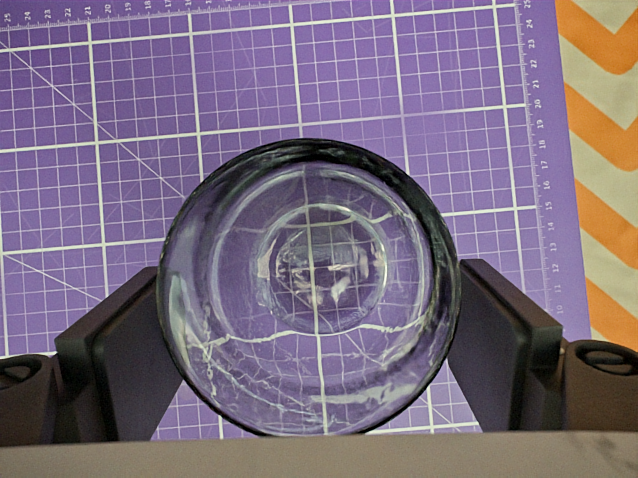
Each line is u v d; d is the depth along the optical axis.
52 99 0.203
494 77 0.202
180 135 0.202
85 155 0.202
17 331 0.199
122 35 0.204
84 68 0.204
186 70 0.203
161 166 0.202
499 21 0.203
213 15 0.204
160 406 0.094
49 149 0.202
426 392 0.197
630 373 0.062
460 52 0.202
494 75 0.202
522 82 0.202
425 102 0.202
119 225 0.201
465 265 0.103
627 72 0.204
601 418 0.051
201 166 0.201
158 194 0.201
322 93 0.202
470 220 0.199
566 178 0.200
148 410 0.088
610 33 0.204
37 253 0.200
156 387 0.092
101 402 0.073
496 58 0.202
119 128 0.202
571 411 0.053
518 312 0.075
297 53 0.203
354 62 0.203
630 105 0.203
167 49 0.204
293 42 0.203
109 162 0.202
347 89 0.202
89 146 0.202
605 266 0.200
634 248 0.201
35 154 0.202
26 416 0.054
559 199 0.199
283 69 0.203
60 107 0.203
